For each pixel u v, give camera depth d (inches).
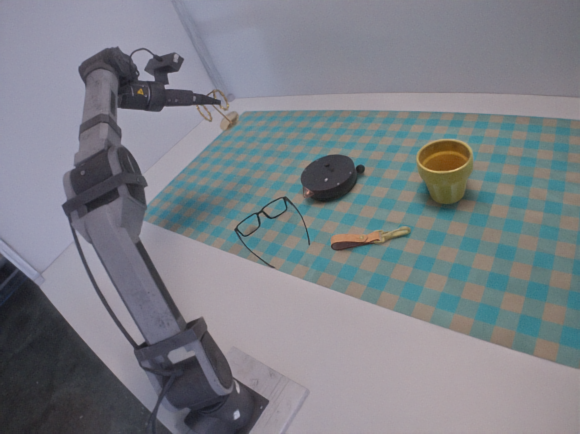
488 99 33.72
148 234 38.61
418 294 21.94
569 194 22.41
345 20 37.89
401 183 29.73
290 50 45.31
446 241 23.94
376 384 18.98
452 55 33.94
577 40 25.72
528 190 24.13
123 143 47.62
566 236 20.40
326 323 23.01
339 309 23.41
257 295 26.86
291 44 44.49
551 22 26.10
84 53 41.03
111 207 15.31
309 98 48.31
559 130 26.98
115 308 31.71
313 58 44.26
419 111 36.45
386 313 21.92
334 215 29.97
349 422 18.00
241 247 31.37
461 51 33.08
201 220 36.63
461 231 24.03
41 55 37.17
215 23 48.77
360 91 43.99
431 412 16.80
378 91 42.46
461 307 20.20
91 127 18.00
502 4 27.61
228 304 27.25
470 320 19.42
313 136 40.46
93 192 15.72
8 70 34.75
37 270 41.25
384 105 39.92
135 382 24.86
